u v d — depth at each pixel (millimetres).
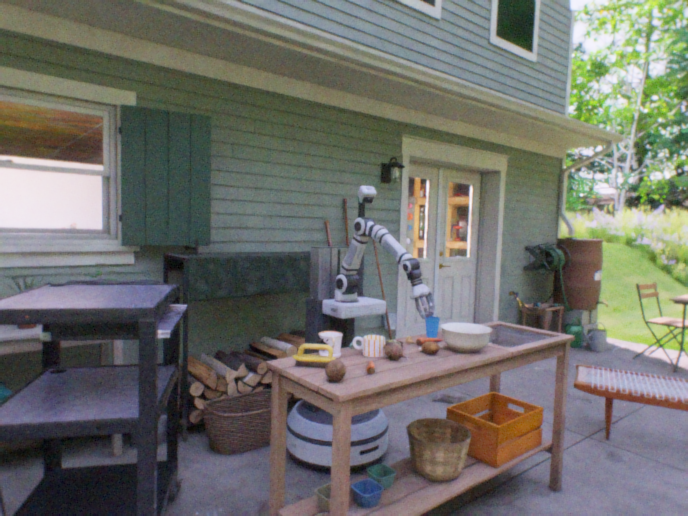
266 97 3646
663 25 23917
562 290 5896
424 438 2334
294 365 1822
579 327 5722
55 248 2809
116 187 3053
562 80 6354
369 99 4269
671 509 2398
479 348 2057
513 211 5872
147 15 2706
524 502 2413
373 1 4238
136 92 3062
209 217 3232
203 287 2970
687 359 5327
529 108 4720
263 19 2854
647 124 22289
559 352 2447
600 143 6114
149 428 1653
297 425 2715
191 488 2448
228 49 3190
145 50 3065
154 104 3140
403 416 3460
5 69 2625
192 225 3186
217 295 3029
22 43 2678
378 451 2704
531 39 5790
